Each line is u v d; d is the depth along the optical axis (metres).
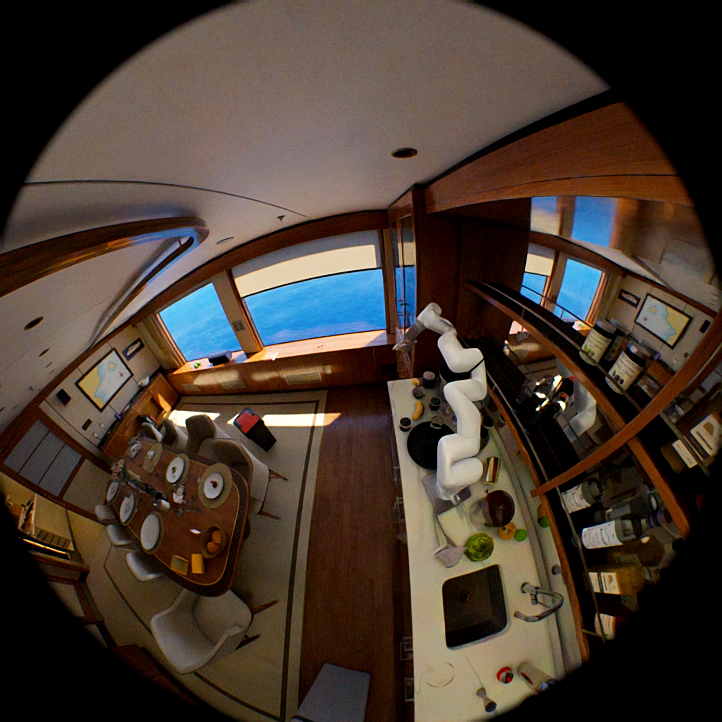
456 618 0.232
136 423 1.827
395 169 0.416
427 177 0.475
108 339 1.353
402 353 1.676
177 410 2.665
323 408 2.380
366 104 0.111
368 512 1.309
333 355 2.218
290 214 0.916
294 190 0.507
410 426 0.970
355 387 2.605
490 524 0.395
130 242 0.156
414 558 0.461
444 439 0.520
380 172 0.445
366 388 2.558
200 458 1.095
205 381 2.597
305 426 2.181
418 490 0.710
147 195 0.121
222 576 0.425
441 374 1.099
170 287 1.689
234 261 1.550
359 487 1.516
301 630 0.428
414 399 1.157
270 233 1.454
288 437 2.072
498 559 0.336
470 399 0.550
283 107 0.093
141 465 0.938
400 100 0.097
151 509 0.626
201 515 0.716
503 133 0.108
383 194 0.779
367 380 2.478
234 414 2.464
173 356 2.499
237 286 1.880
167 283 1.309
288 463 1.791
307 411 2.373
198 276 1.590
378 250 1.683
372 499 1.404
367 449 1.837
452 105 0.086
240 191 0.348
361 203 0.989
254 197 0.442
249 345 2.370
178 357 2.552
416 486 0.729
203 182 0.206
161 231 0.218
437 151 0.258
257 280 1.857
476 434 0.480
